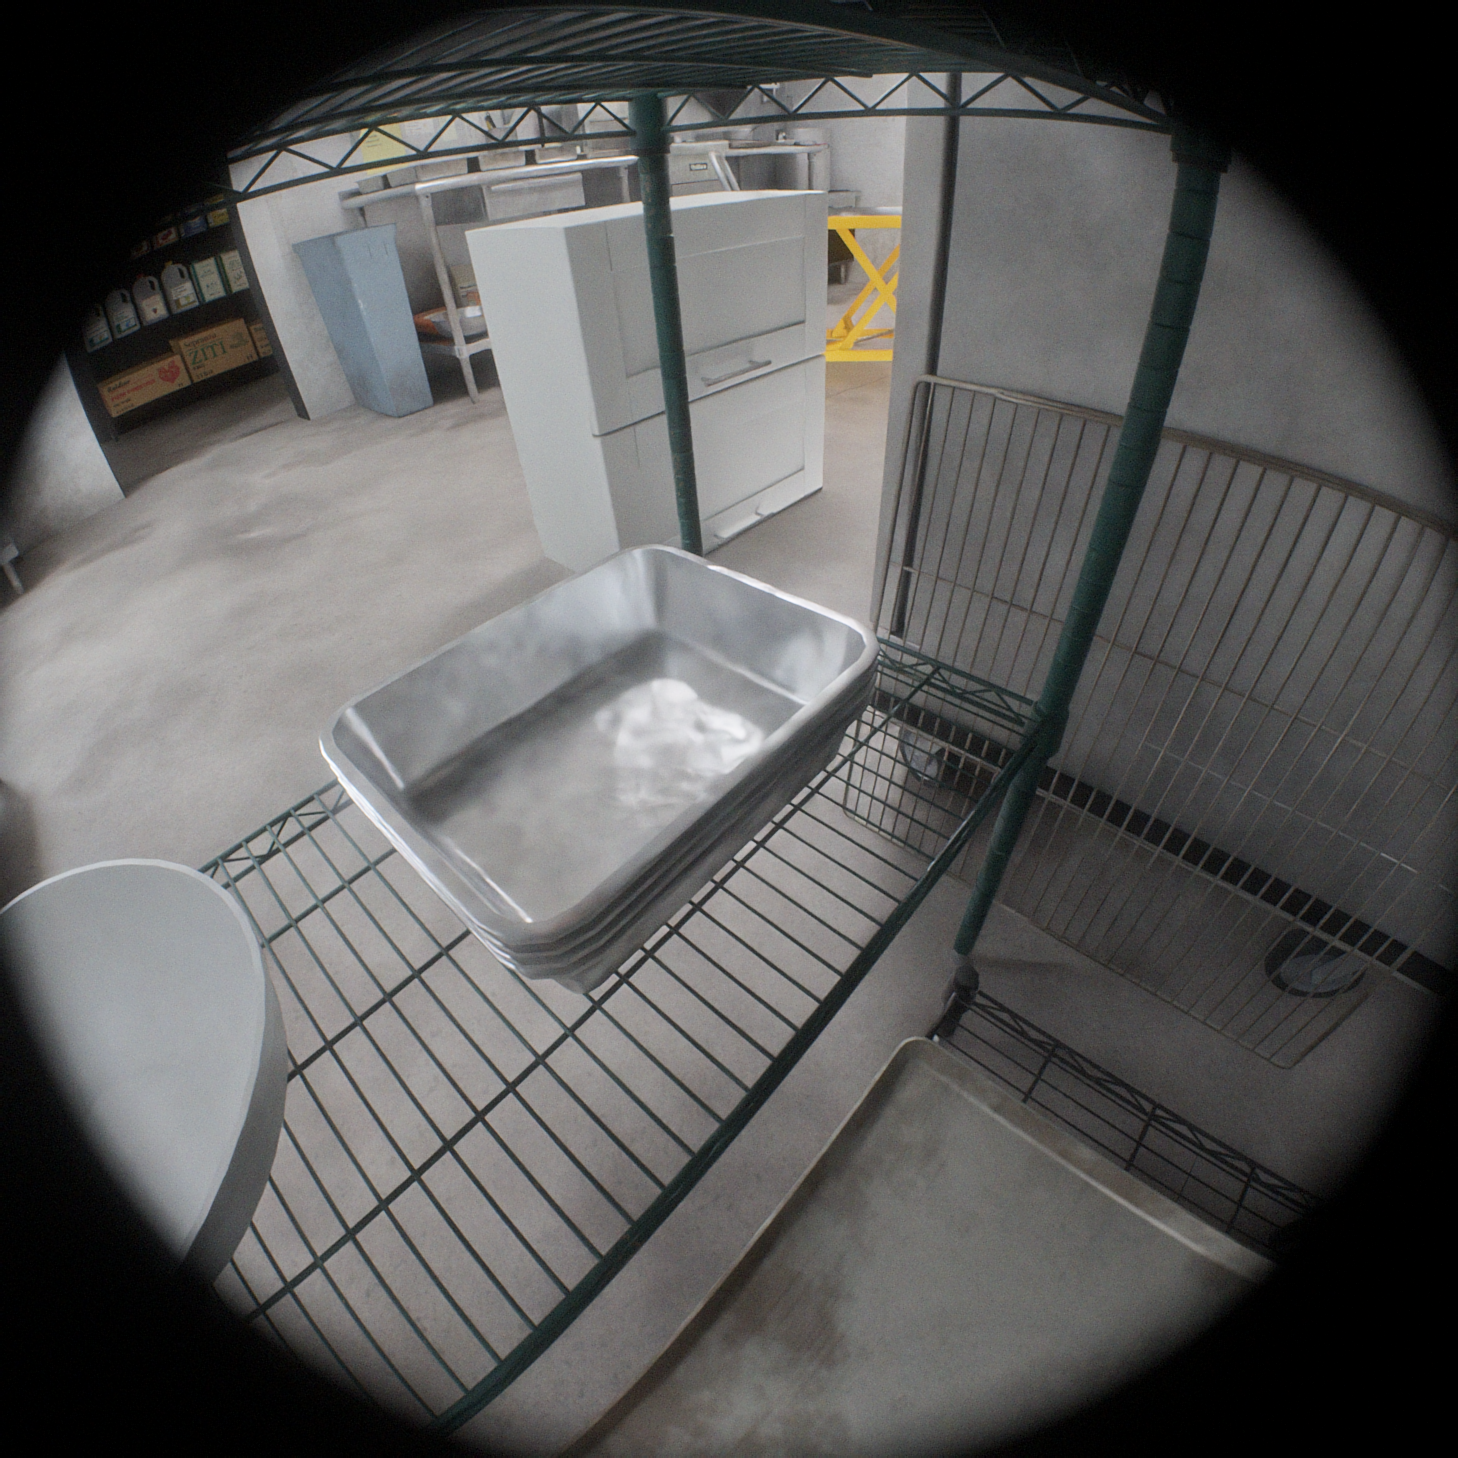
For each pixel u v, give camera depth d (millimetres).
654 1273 637
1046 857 986
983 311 589
